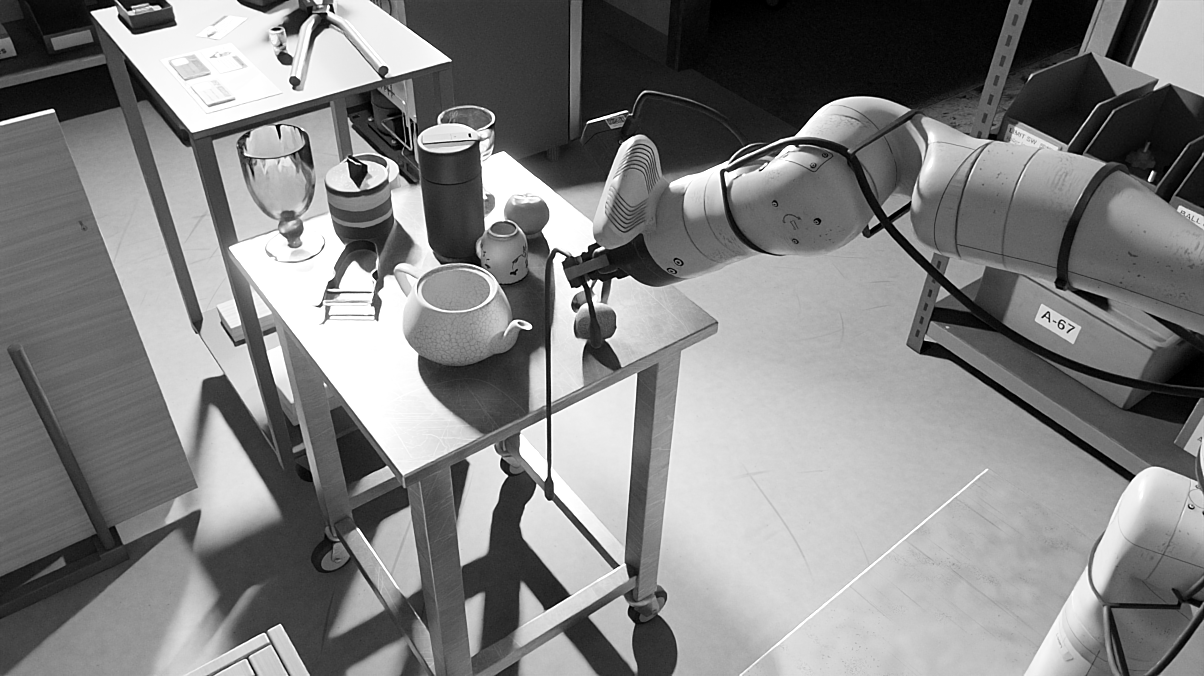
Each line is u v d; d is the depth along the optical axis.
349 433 1.988
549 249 1.328
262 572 1.731
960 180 0.542
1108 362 1.929
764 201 0.612
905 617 1.070
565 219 1.384
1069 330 1.973
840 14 3.657
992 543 1.148
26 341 1.511
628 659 1.617
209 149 1.351
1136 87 1.788
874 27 3.574
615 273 0.828
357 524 1.815
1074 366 0.559
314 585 1.712
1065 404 1.955
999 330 0.573
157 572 1.726
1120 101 1.777
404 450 1.045
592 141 0.785
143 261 2.410
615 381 1.155
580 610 1.490
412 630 1.497
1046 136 1.785
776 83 3.217
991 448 1.996
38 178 1.415
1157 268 0.481
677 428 2.019
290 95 1.409
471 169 1.225
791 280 2.409
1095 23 2.070
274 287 1.252
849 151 0.576
